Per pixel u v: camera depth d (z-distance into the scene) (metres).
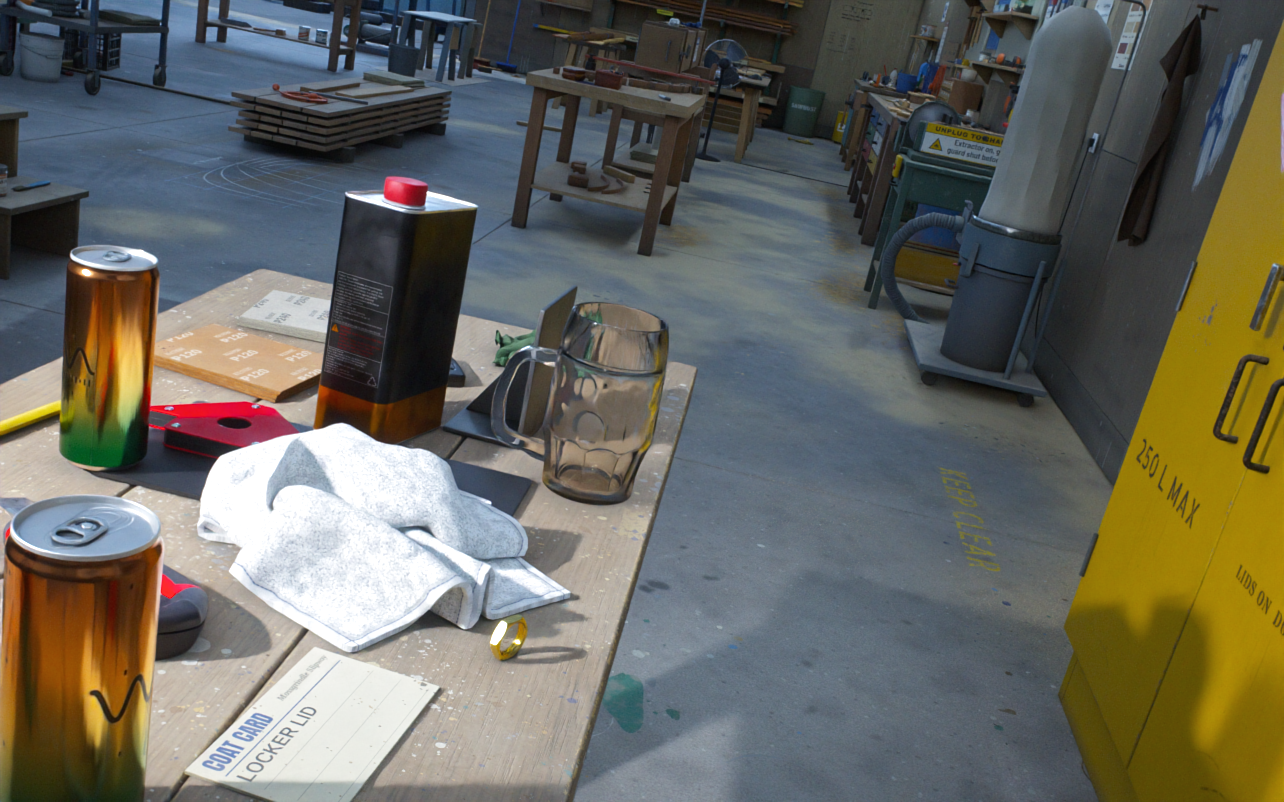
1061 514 3.862
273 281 1.365
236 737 0.593
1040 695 2.704
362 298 0.929
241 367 1.055
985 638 2.919
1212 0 4.369
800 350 5.178
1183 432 2.251
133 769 0.499
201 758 0.574
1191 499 2.144
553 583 0.803
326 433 0.833
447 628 0.732
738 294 5.978
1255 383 1.999
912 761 2.352
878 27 15.277
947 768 2.353
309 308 1.257
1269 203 2.111
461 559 0.744
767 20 15.434
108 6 13.730
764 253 7.169
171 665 0.643
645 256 6.408
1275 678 1.714
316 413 0.968
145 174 5.920
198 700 0.620
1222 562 1.965
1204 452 2.136
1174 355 2.387
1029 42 7.505
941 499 3.776
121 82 8.564
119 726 0.482
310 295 1.341
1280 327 1.956
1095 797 2.358
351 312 0.935
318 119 6.925
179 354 1.055
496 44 15.991
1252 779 1.711
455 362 1.177
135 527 0.480
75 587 0.449
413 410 0.988
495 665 0.704
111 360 0.799
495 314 4.776
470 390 1.147
